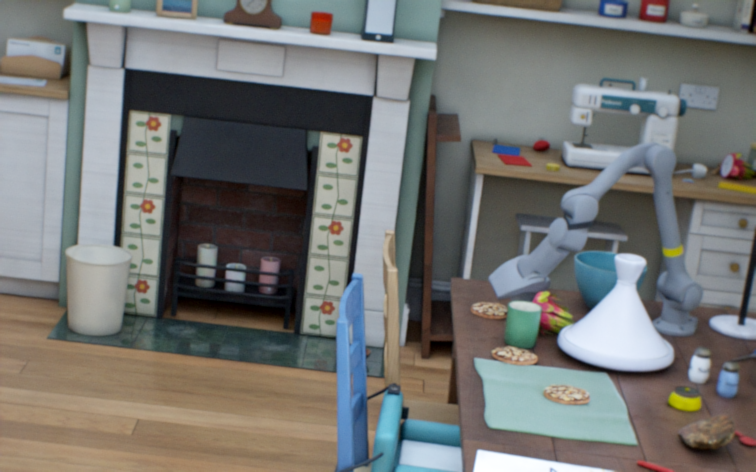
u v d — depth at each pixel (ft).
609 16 18.957
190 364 18.265
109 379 17.529
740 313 13.067
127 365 18.012
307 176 18.914
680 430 10.544
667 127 18.835
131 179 19.171
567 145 19.123
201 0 18.524
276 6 18.497
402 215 19.169
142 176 19.152
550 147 20.005
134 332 19.073
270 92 18.728
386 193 18.931
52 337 18.598
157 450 15.785
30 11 19.854
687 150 19.918
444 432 11.836
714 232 18.702
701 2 19.357
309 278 19.422
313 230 19.236
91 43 18.412
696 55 19.555
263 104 18.776
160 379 17.694
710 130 19.825
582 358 11.760
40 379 17.310
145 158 19.082
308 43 17.986
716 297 18.940
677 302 12.714
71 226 19.445
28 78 19.422
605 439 10.395
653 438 10.533
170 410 16.846
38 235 19.558
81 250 19.085
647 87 19.708
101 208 19.184
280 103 18.761
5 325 18.881
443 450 11.730
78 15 18.035
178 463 15.534
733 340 12.838
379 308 19.369
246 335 19.399
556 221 12.261
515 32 19.596
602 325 11.829
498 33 19.612
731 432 10.291
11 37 19.967
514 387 11.190
